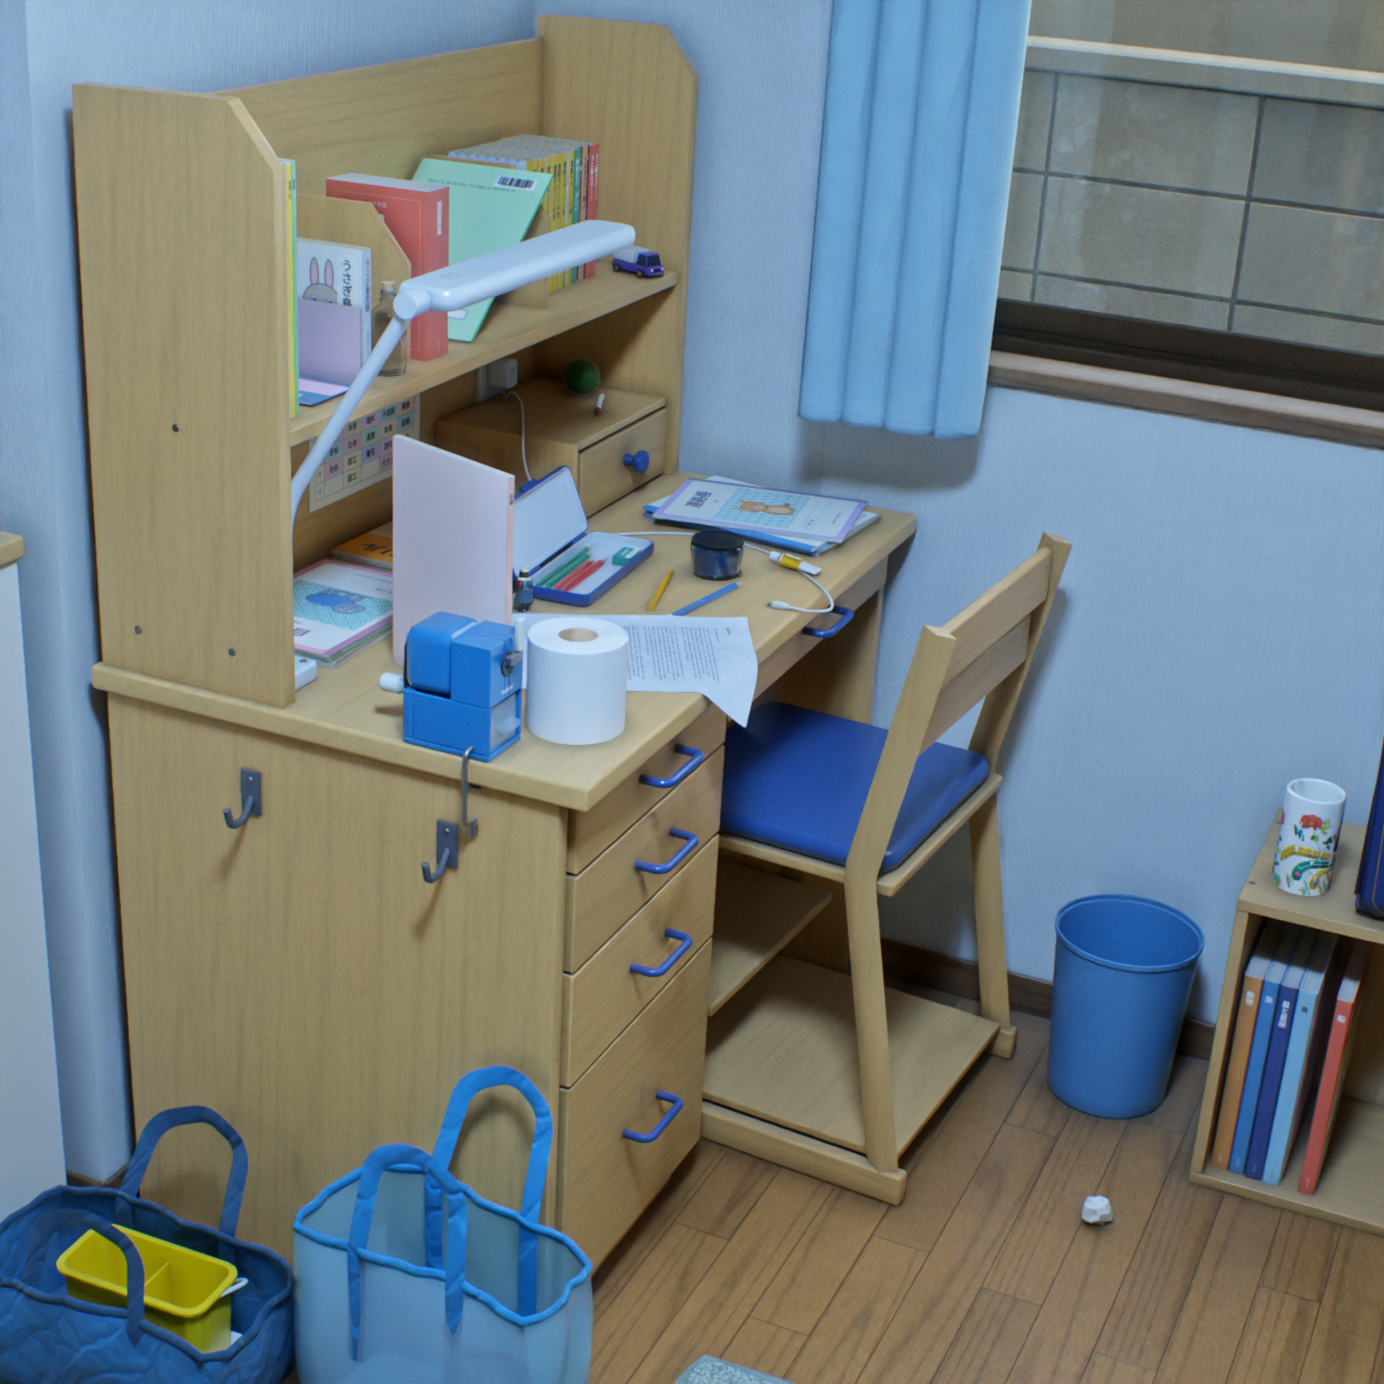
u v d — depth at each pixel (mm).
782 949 3141
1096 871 3004
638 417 2903
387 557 2591
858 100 2607
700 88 2850
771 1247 2590
